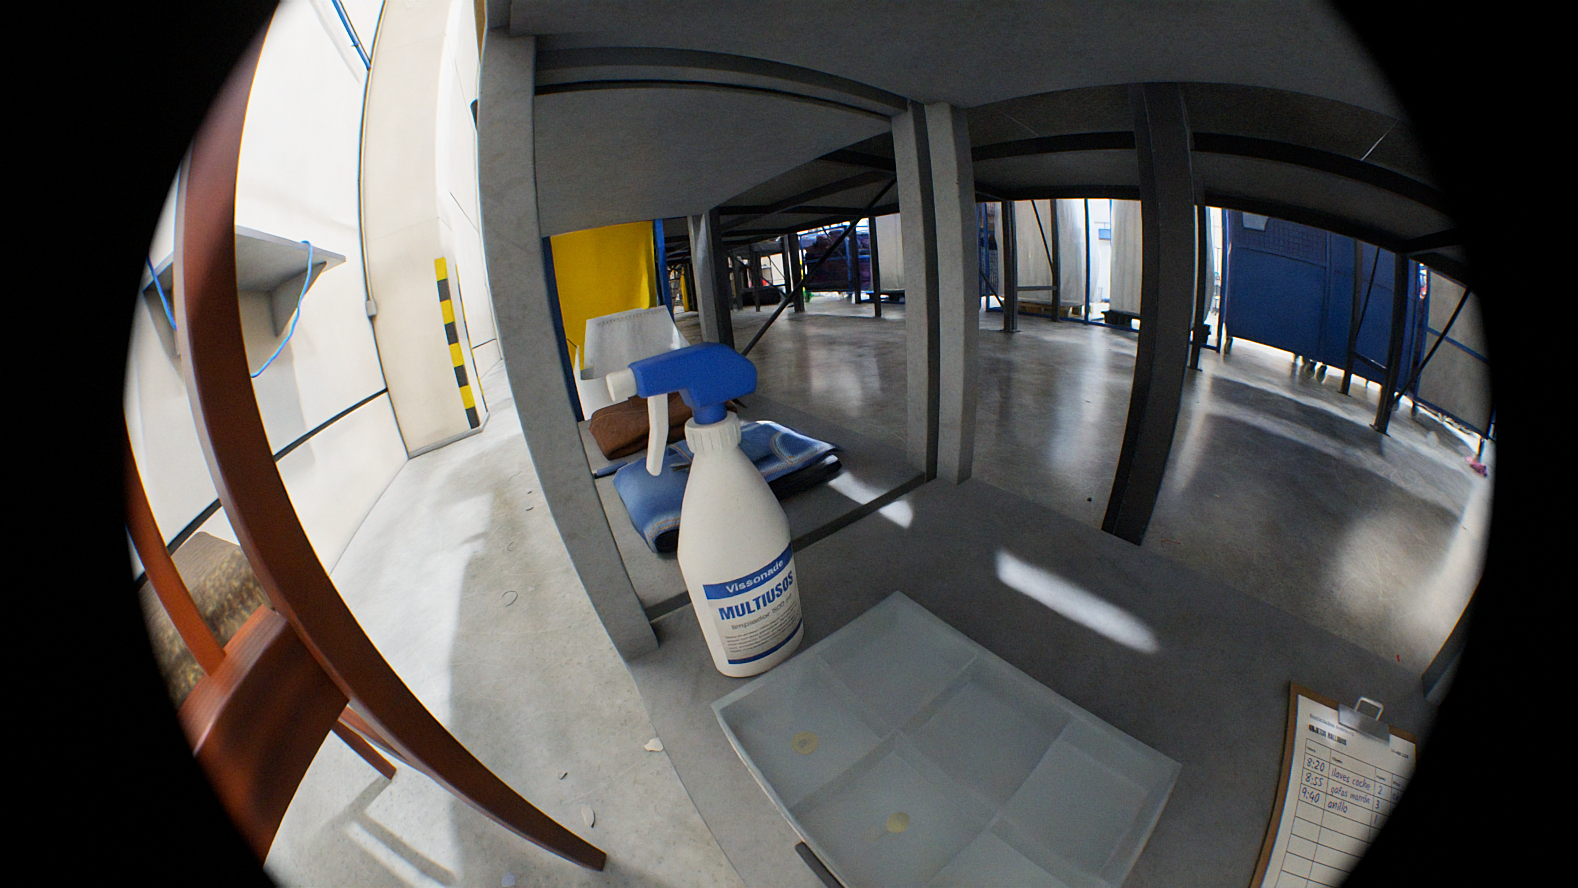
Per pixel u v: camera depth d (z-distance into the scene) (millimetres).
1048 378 1721
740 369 246
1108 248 5661
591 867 234
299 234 540
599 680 508
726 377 241
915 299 527
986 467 1016
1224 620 246
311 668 80
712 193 792
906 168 455
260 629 60
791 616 318
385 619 549
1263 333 1914
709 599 271
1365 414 904
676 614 385
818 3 179
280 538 75
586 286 1344
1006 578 385
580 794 334
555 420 244
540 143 317
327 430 801
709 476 253
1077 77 236
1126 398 1408
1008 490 902
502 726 402
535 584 711
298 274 498
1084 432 1148
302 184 474
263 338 422
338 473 839
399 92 861
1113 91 735
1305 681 138
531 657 535
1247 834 73
